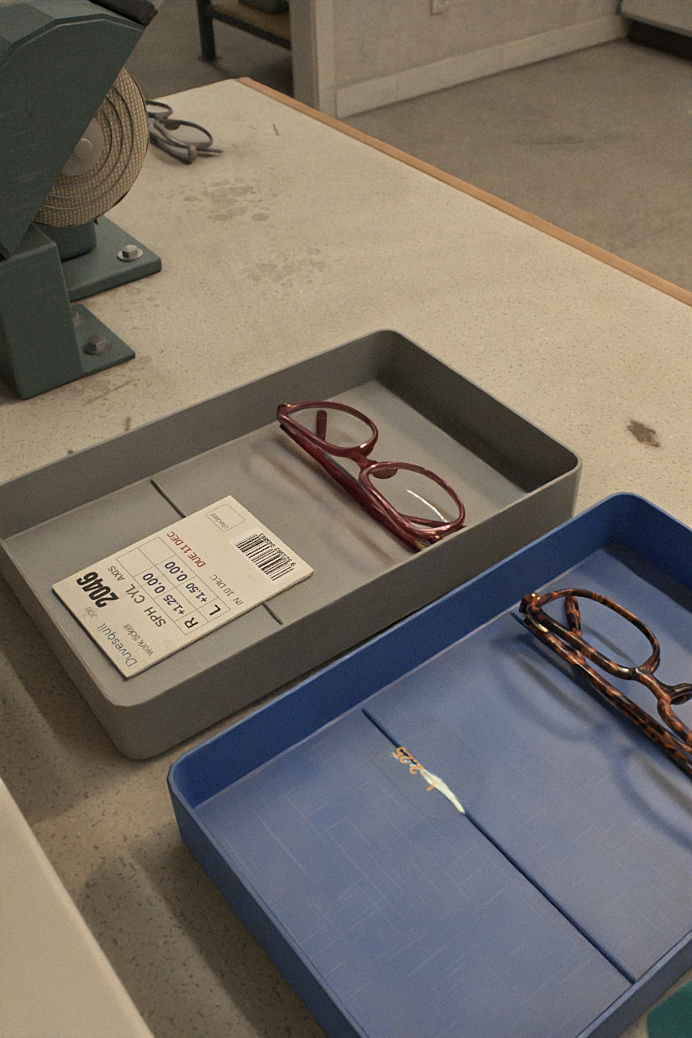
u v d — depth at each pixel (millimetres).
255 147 910
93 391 630
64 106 537
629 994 311
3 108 518
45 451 586
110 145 598
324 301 705
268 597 485
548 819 395
